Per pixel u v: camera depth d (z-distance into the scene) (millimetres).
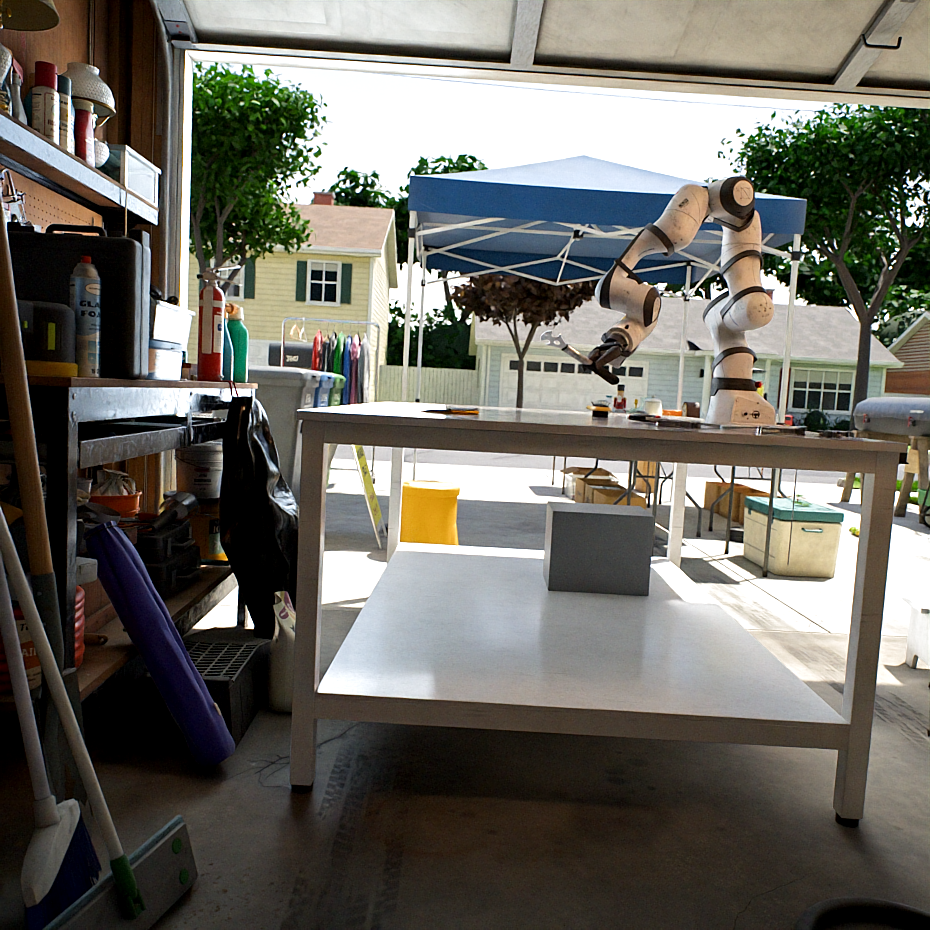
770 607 3877
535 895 1546
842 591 4306
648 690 1987
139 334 1828
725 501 6896
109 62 3073
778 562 4621
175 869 1463
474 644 2275
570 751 2183
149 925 1374
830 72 3052
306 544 1829
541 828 1787
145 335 1864
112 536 1968
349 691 1875
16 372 1422
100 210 2985
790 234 5421
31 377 1548
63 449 1569
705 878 1632
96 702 1768
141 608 1938
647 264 7617
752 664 2231
